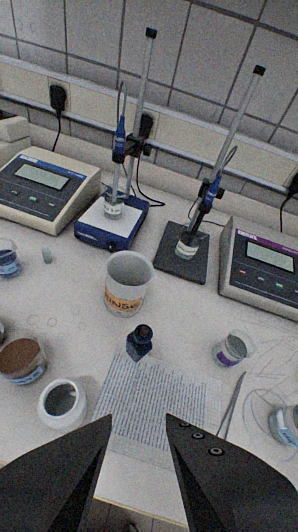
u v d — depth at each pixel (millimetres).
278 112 502
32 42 516
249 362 358
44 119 647
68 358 296
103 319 348
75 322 333
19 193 439
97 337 326
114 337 332
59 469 60
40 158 501
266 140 548
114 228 430
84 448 74
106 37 480
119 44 484
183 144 566
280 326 429
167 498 224
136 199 530
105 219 442
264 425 297
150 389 294
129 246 443
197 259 483
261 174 570
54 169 490
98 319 346
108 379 289
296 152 550
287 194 630
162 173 664
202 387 312
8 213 421
